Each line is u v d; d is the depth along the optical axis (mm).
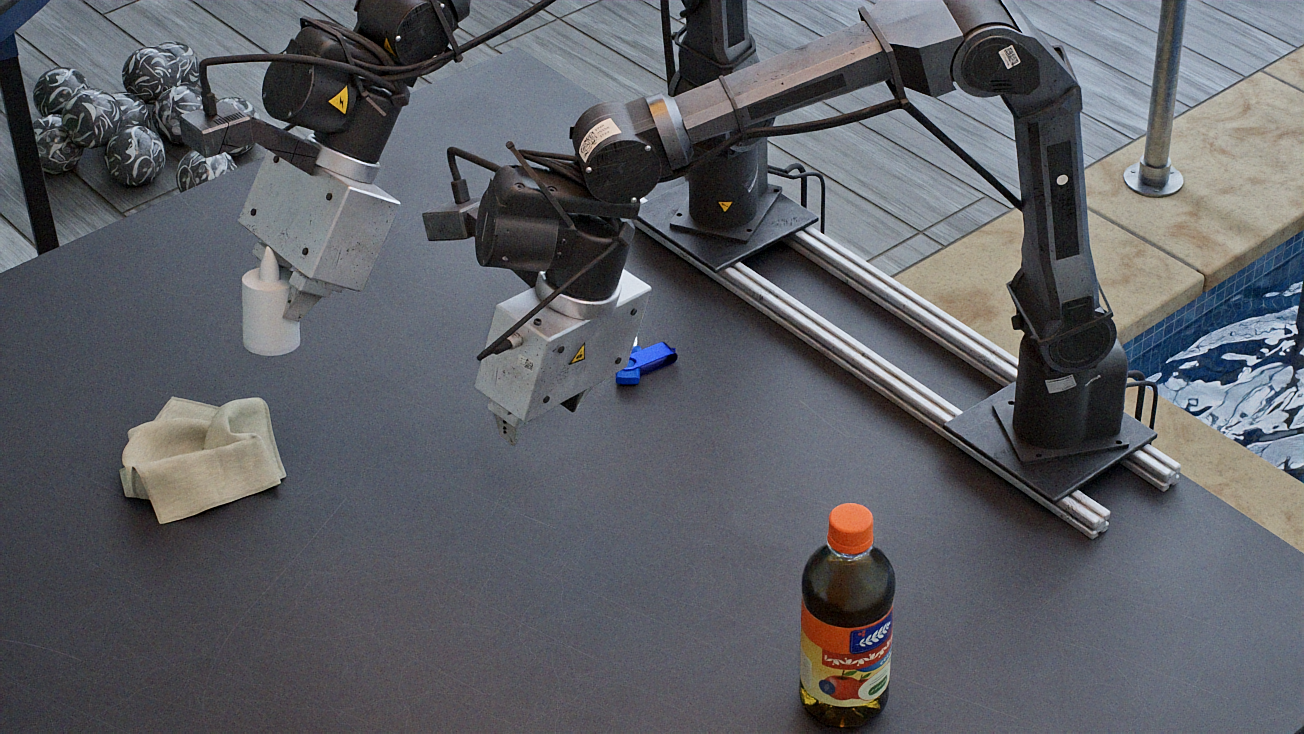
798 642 1768
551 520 1886
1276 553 1825
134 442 1935
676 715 1713
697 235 2147
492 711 1721
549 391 1722
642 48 4033
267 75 1776
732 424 1974
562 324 1695
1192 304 3509
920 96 3883
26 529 1895
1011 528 1860
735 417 1981
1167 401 3236
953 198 3644
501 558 1852
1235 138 3759
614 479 1923
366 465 1946
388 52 1828
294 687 1746
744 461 1935
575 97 2393
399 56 1780
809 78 1628
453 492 1916
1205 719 1689
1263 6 4097
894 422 1969
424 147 2328
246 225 1859
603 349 1758
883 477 1914
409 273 2159
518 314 1691
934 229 3580
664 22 2123
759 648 1764
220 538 1880
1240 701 1701
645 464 1936
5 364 2071
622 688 1736
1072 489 1857
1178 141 3756
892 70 1617
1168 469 1879
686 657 1759
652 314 2098
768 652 1761
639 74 3964
